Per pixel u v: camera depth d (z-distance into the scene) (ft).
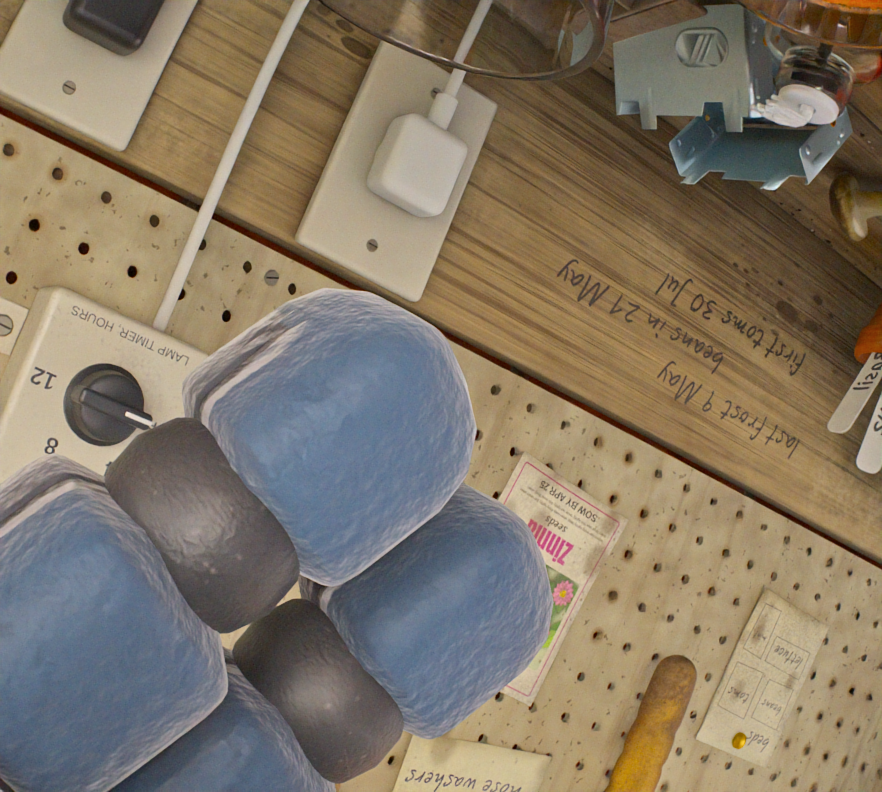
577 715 2.196
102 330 1.556
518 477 2.062
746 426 2.287
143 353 1.588
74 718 0.226
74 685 0.223
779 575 2.432
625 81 1.729
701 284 2.193
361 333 0.248
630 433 2.351
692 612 2.315
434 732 0.292
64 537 0.225
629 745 2.177
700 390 2.216
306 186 1.784
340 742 0.275
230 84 1.706
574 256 2.041
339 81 1.792
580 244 2.045
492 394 2.046
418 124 1.744
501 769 2.113
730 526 2.342
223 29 1.690
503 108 1.942
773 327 2.300
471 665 0.288
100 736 0.231
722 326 2.230
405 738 2.012
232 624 0.249
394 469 0.251
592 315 2.073
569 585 2.148
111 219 1.676
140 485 0.239
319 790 0.277
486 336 1.969
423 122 1.748
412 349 0.248
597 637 2.216
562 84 1.996
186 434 0.246
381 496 0.252
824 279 2.365
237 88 1.712
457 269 1.929
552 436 2.099
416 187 1.752
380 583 0.282
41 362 1.519
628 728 2.264
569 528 2.133
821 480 2.417
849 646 2.583
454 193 1.876
